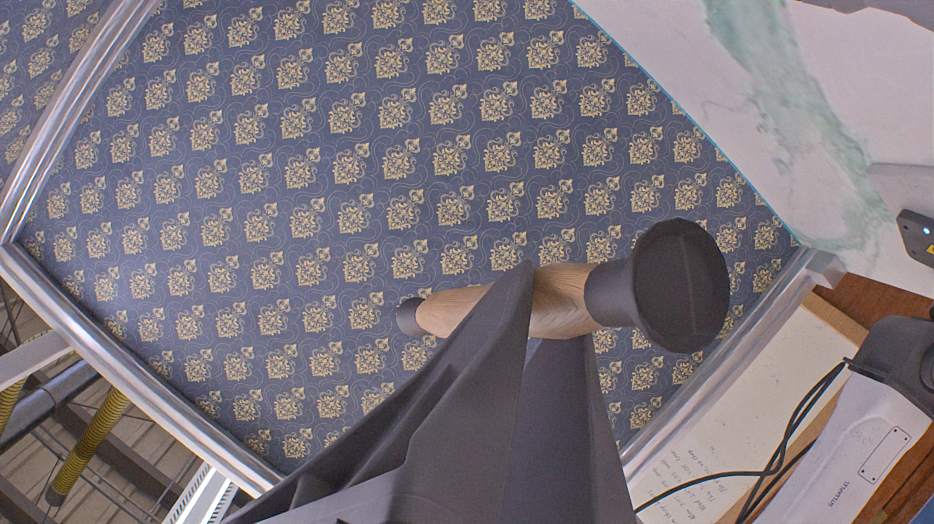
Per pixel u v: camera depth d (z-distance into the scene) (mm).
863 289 1178
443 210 673
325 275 679
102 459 4163
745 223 701
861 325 1147
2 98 482
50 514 3328
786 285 685
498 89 648
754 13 381
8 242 623
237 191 651
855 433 333
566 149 667
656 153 675
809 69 384
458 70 640
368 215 668
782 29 370
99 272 657
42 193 629
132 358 672
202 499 3100
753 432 1208
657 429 718
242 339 689
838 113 399
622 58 648
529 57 642
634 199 685
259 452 723
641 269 103
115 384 650
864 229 519
